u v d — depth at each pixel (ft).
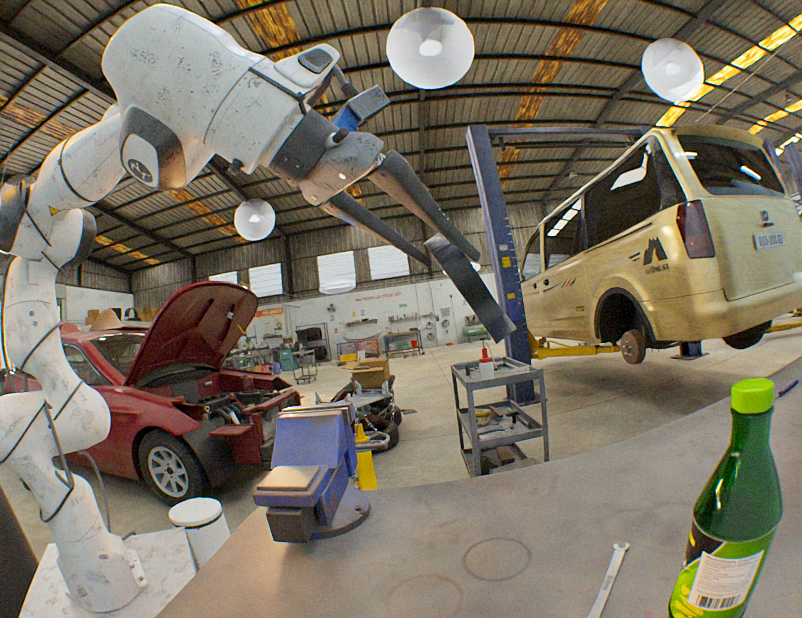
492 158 13.336
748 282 4.662
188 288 7.300
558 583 0.797
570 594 0.725
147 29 0.493
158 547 1.618
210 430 6.937
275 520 1.141
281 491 1.200
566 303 11.355
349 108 0.883
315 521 1.277
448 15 15.856
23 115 11.735
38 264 1.167
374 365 12.592
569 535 1.049
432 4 14.269
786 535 0.415
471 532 1.252
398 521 1.441
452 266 1.054
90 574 0.891
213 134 0.691
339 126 0.883
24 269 1.112
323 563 1.124
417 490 1.759
